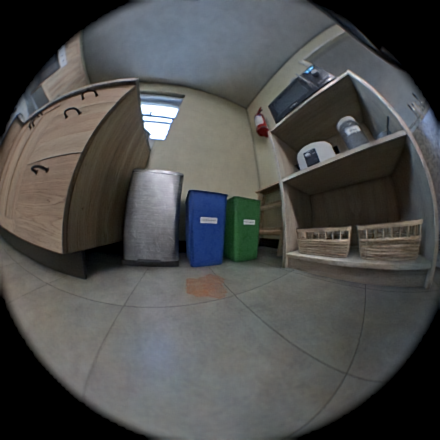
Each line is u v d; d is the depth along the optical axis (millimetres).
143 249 408
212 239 531
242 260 598
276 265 486
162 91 794
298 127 440
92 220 220
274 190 965
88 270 195
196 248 493
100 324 60
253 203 659
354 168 228
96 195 234
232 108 1276
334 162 248
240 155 1161
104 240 290
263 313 172
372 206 243
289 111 371
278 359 58
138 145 488
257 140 1233
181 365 54
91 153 160
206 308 199
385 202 168
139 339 75
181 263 526
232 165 1088
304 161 408
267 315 164
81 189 156
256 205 669
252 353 79
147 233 426
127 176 458
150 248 423
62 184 91
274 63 483
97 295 121
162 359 56
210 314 178
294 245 477
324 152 312
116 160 317
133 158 477
